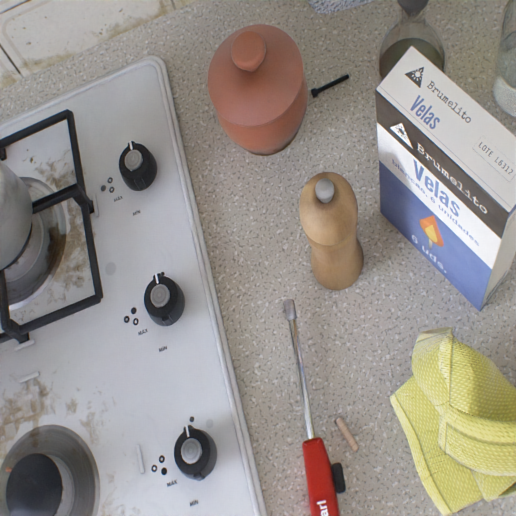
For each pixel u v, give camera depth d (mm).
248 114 713
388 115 572
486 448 585
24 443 732
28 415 742
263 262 754
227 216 777
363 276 730
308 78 807
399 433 679
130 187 780
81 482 709
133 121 821
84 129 831
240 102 714
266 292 744
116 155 812
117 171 806
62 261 786
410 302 713
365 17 817
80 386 741
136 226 782
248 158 792
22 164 833
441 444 622
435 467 632
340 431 690
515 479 586
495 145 530
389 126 585
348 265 696
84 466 713
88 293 770
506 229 542
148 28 868
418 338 662
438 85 553
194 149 808
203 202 787
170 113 813
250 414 711
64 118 818
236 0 856
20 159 836
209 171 796
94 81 845
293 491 682
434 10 803
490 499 595
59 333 762
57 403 740
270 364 722
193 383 720
